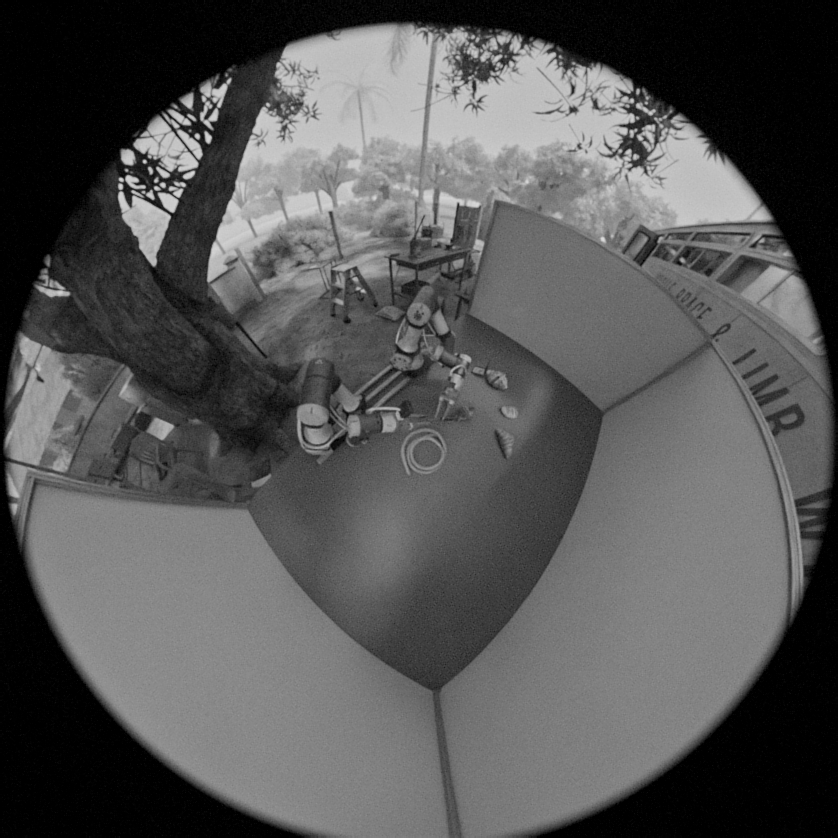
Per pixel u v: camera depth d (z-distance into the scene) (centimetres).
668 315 30.8
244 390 120.9
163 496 25.2
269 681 14.9
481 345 102.0
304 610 43.7
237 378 110.8
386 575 57.4
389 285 286.4
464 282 305.4
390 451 75.4
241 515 55.5
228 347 95.7
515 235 54.9
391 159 440.1
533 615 43.8
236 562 37.3
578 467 75.2
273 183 606.8
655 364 47.4
